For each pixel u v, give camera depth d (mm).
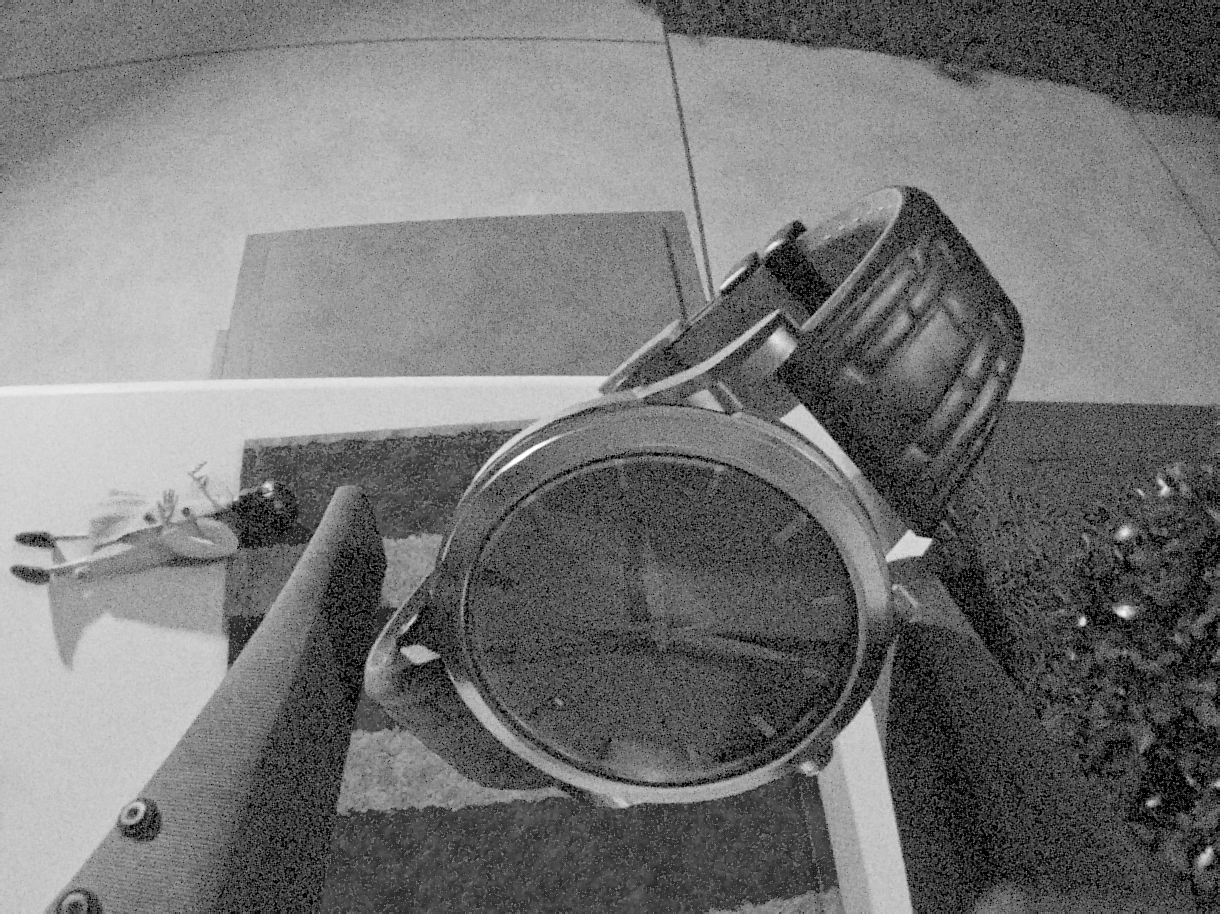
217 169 1550
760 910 295
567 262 1066
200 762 64
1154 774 814
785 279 112
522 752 78
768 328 69
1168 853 678
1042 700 1090
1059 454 1358
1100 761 870
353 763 311
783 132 1737
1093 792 60
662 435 66
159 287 1381
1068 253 1638
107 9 1886
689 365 121
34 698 309
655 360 124
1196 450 1397
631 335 1012
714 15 1898
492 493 69
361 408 401
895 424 71
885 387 71
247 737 67
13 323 1316
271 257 1034
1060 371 1458
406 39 1825
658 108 1741
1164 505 793
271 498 342
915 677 73
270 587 346
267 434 389
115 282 1381
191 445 382
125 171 1537
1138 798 806
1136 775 792
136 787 297
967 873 58
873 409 71
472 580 72
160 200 1496
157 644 330
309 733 73
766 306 114
